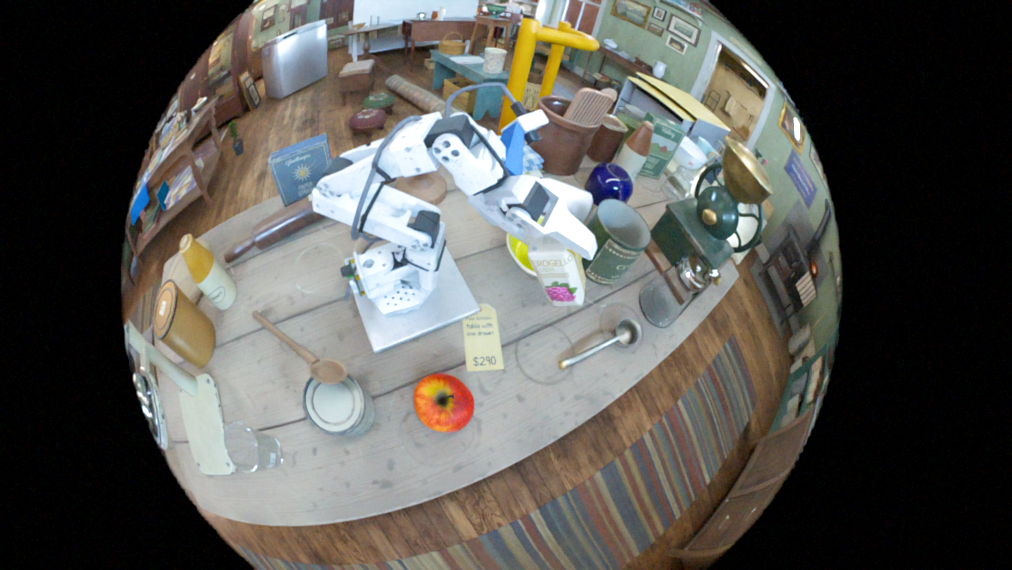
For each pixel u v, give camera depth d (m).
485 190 0.240
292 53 1.857
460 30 2.370
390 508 0.273
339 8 2.843
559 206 0.251
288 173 0.421
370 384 0.357
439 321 0.402
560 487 0.946
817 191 0.797
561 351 0.420
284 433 0.292
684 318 0.486
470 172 0.217
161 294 0.207
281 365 0.341
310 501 0.249
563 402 0.380
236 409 0.284
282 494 0.240
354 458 0.301
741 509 0.468
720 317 1.520
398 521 0.795
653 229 0.543
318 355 0.362
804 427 0.375
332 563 0.586
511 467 0.980
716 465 0.969
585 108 0.482
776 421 1.043
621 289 0.496
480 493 0.910
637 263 0.536
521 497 0.914
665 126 0.562
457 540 0.784
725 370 1.305
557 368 0.405
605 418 1.120
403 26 2.354
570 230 0.251
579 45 0.906
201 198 1.420
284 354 0.351
